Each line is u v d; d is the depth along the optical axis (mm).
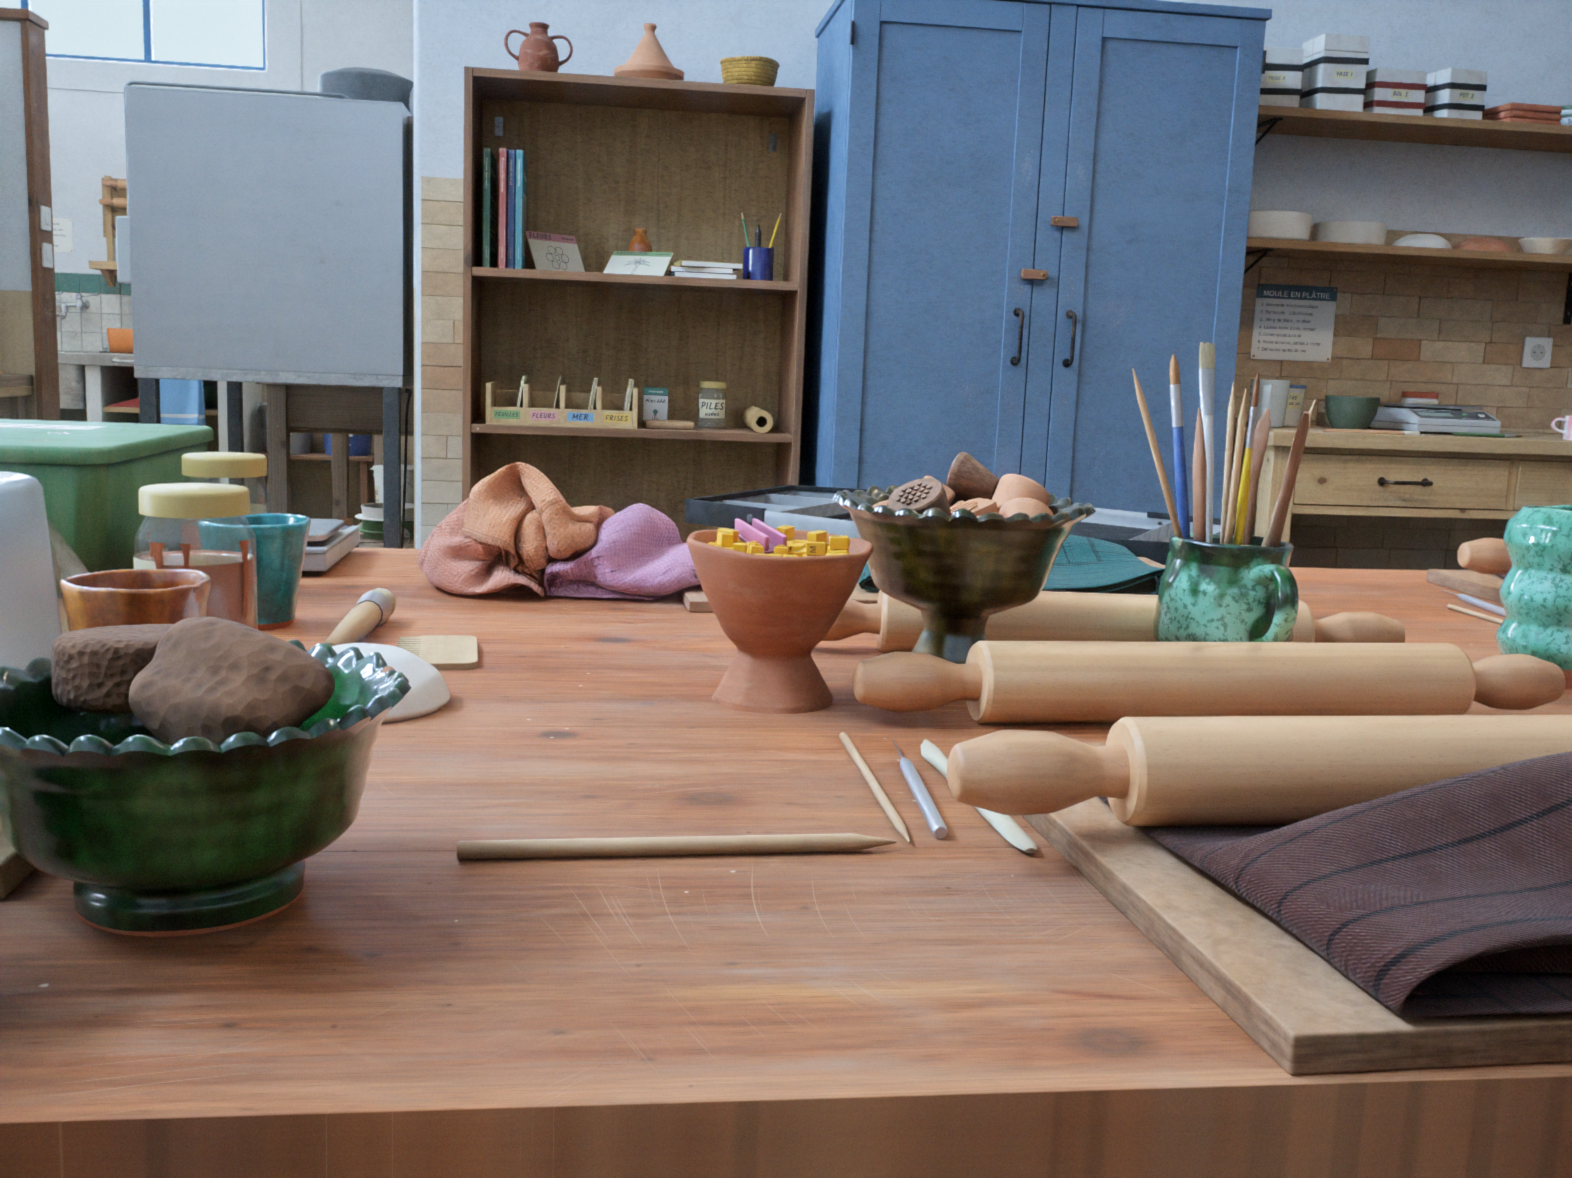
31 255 5075
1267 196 3789
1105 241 3240
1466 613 1347
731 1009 468
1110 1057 446
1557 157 3875
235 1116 392
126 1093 401
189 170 3454
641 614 1178
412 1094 407
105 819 473
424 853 601
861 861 613
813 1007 472
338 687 590
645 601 1241
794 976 495
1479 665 912
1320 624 1062
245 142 3460
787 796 700
